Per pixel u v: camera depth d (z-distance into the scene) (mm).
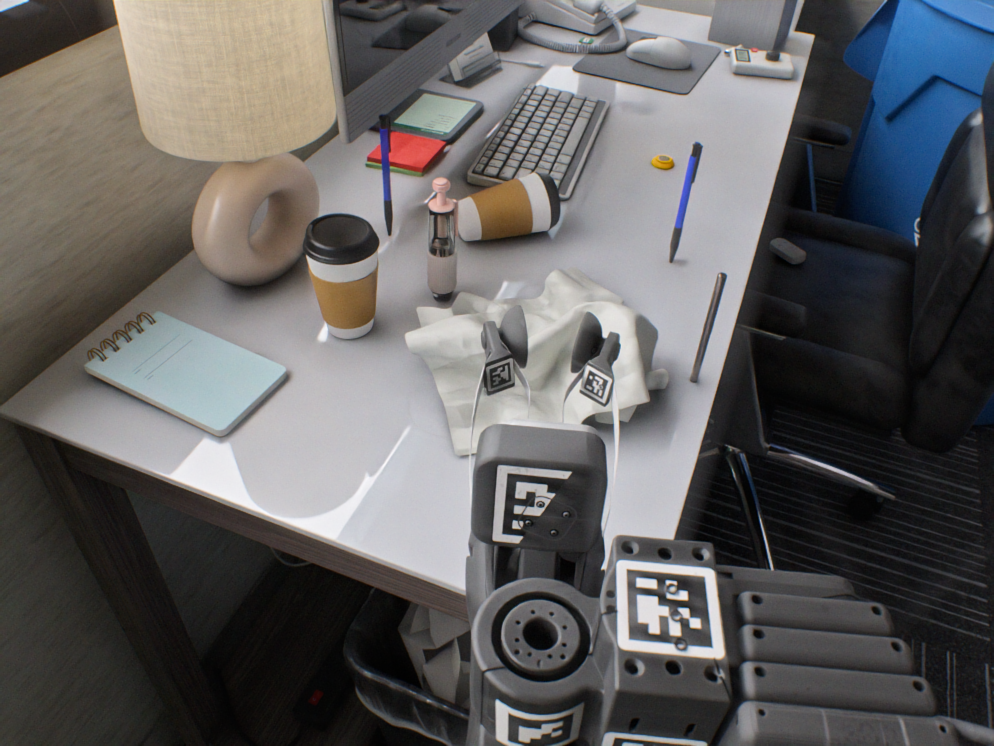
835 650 228
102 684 976
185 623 1120
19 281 700
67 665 903
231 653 1267
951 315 971
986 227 910
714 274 852
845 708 215
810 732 206
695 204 960
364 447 650
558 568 351
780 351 1105
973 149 1081
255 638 1204
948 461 1685
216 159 655
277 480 621
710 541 1510
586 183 988
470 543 379
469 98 1163
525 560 332
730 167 1034
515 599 262
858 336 1143
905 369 1113
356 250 677
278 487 616
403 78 922
